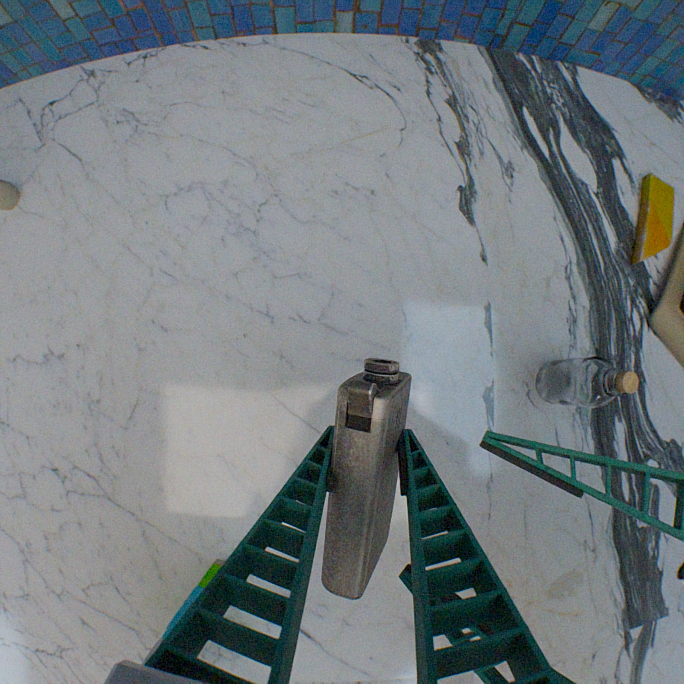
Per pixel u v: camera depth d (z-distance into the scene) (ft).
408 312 1.015
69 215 1.013
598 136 1.095
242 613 0.929
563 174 1.072
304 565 0.242
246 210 1.028
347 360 1.000
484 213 1.048
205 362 0.988
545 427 1.000
